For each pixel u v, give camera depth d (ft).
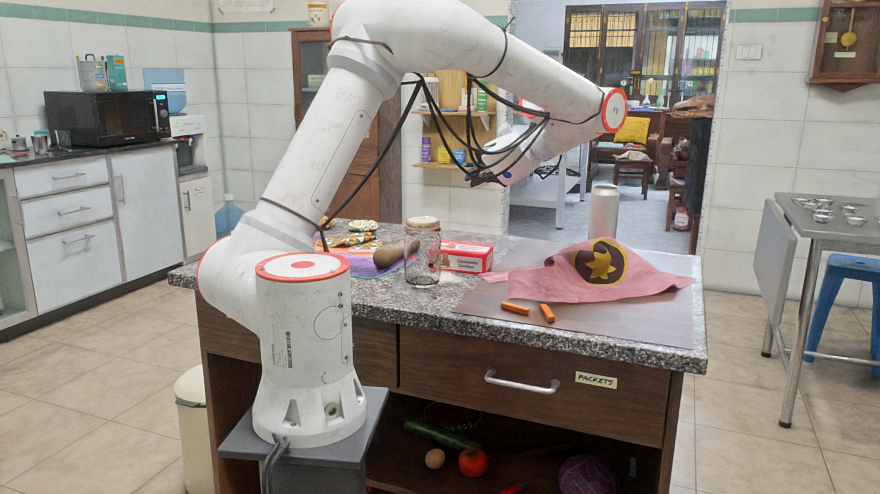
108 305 11.093
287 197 2.832
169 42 13.713
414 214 14.068
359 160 12.912
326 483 2.567
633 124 24.274
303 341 2.422
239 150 15.455
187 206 13.047
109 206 10.883
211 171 15.374
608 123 3.587
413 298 3.998
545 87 3.192
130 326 10.200
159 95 11.712
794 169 11.025
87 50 11.871
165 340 9.685
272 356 2.472
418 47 2.773
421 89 13.274
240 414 5.202
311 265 2.525
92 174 10.500
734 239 11.677
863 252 6.677
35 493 6.197
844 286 11.181
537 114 3.660
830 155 10.768
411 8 2.748
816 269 6.869
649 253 4.988
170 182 12.137
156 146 11.620
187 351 9.314
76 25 11.606
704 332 3.505
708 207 11.711
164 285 12.126
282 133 14.860
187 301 11.304
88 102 10.550
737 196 11.477
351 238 5.156
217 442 4.962
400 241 5.315
